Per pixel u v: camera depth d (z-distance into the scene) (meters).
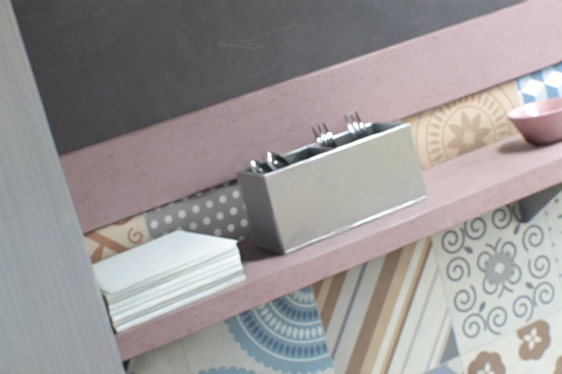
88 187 1.386
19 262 0.722
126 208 1.408
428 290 1.608
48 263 0.730
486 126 1.626
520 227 1.665
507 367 1.675
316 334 1.540
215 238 1.328
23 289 0.725
